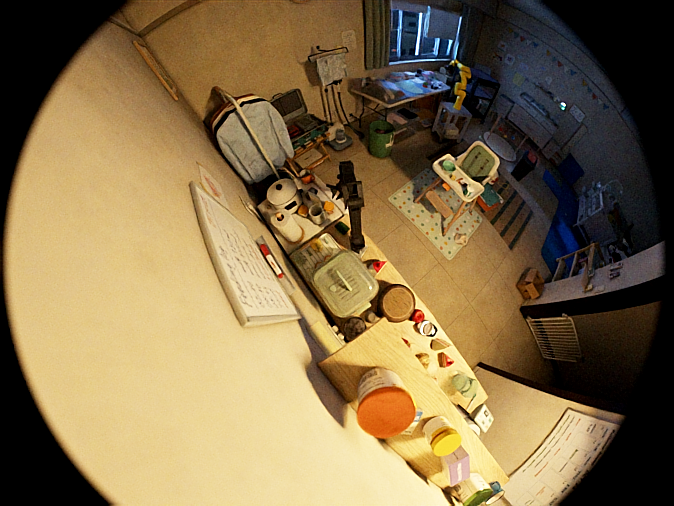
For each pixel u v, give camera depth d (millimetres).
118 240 105
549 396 427
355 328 987
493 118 2418
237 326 244
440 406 327
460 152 2198
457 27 1059
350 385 376
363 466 183
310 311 747
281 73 1336
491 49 1273
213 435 85
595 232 994
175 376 99
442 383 830
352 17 900
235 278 320
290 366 296
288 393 227
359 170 2267
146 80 237
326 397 311
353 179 743
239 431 110
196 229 297
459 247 1851
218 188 611
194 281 212
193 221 300
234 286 297
